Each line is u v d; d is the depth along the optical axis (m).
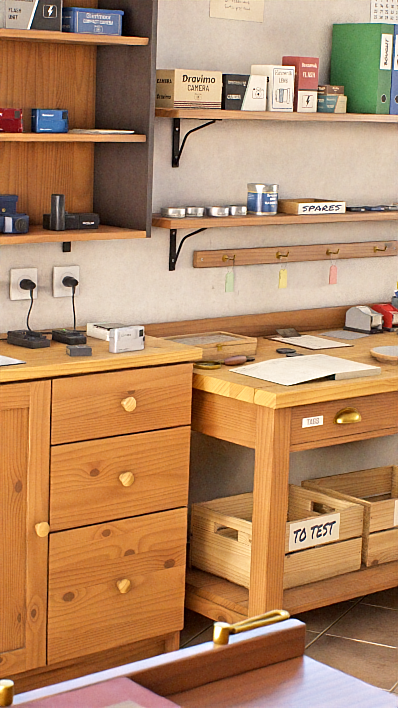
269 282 4.614
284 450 3.823
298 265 4.684
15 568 3.607
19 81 3.899
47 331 4.050
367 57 4.496
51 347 3.802
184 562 3.955
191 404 4.057
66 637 3.734
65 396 3.614
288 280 4.666
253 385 3.815
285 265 4.648
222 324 4.485
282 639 1.311
